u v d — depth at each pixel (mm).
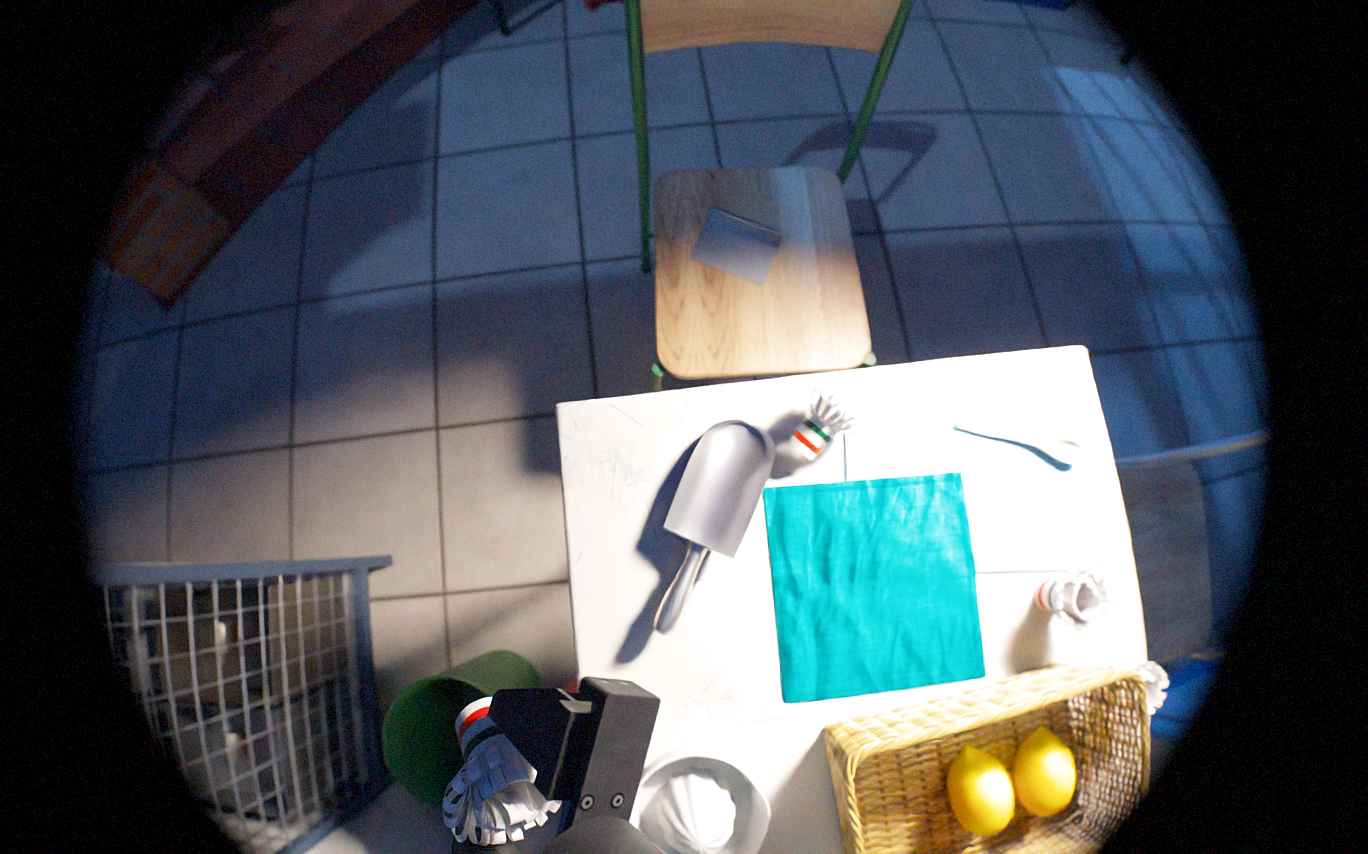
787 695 480
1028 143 1437
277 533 1219
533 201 1393
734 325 836
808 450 496
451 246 1368
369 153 1436
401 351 1312
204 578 658
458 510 1231
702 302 844
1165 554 757
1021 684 439
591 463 526
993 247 1363
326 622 979
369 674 1034
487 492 1239
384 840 795
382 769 1008
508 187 1403
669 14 633
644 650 491
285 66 1520
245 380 1300
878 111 1455
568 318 1325
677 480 522
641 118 779
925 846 450
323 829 782
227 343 1322
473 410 1279
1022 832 449
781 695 482
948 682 481
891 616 494
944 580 499
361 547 1213
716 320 838
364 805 918
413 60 1505
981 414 534
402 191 1406
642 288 1342
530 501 1234
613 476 523
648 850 166
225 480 1246
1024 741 449
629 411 537
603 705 186
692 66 1485
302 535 1219
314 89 1496
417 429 1273
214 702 830
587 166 1415
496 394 1287
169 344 1325
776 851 452
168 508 1234
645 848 167
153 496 1237
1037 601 491
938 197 1394
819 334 832
